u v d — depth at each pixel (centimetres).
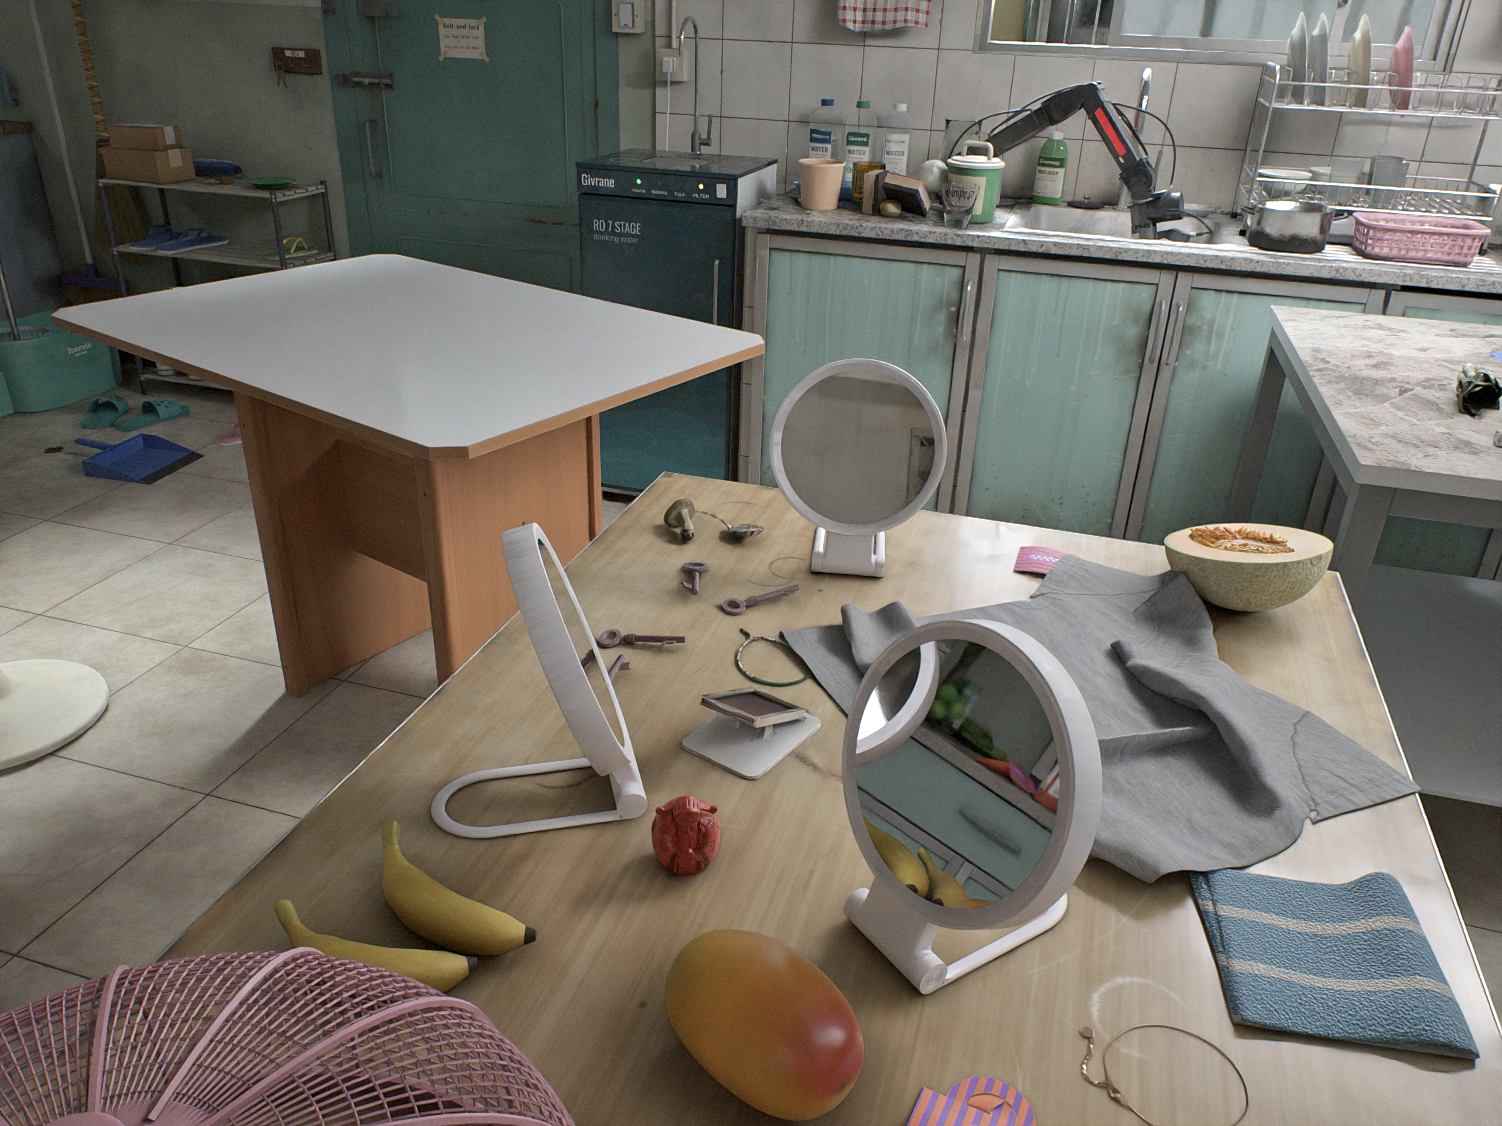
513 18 327.4
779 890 77.0
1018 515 283.0
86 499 312.4
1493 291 230.1
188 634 249.5
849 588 117.3
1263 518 265.2
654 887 76.9
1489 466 153.3
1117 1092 63.4
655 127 327.0
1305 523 262.3
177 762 208.5
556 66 329.5
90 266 405.0
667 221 280.9
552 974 69.8
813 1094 57.8
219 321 194.6
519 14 326.4
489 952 69.8
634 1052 64.8
